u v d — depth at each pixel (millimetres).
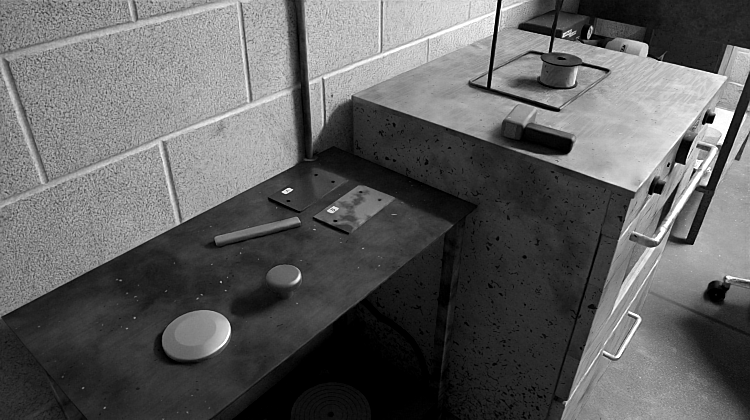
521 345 1295
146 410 711
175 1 896
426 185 1185
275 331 831
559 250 1113
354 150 1383
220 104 1044
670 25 2018
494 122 1180
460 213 1097
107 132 889
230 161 1115
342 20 1216
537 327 1239
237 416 1392
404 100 1275
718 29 1922
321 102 1261
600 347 1396
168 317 852
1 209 801
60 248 897
